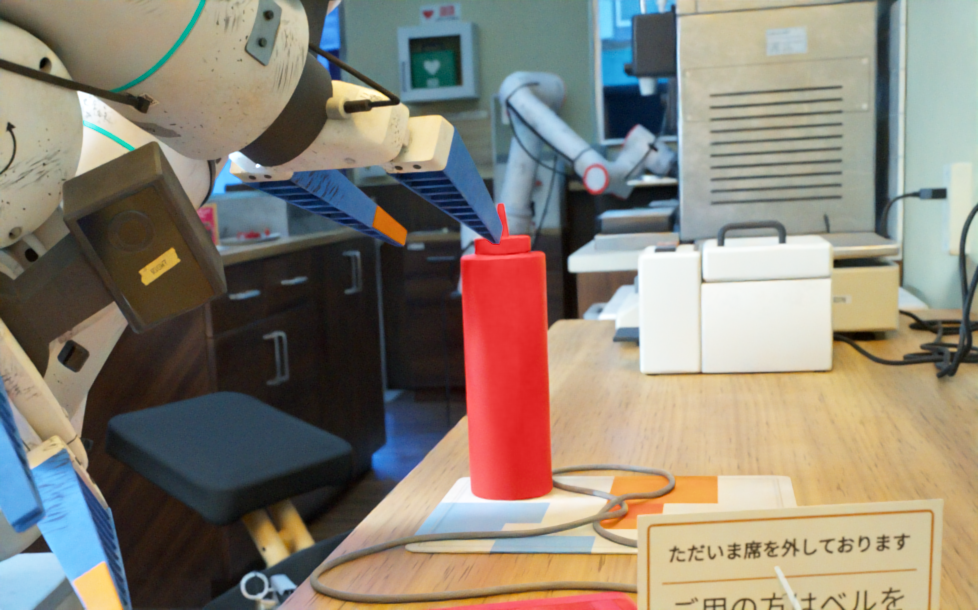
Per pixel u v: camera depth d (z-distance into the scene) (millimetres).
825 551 537
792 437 1078
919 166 2308
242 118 661
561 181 6558
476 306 897
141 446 2581
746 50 2589
